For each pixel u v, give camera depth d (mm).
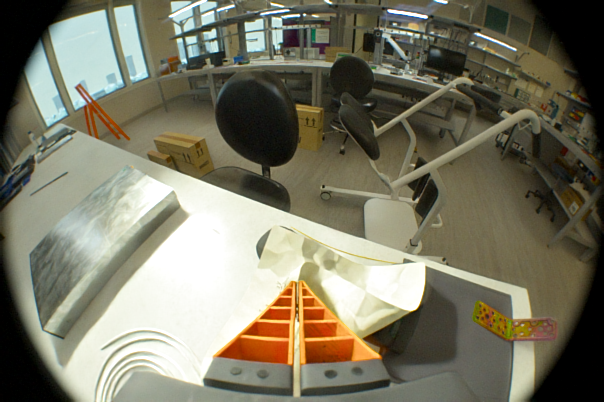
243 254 270
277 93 574
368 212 1298
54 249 194
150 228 285
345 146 2173
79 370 106
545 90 2270
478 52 2871
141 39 2970
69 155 617
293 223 312
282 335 94
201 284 233
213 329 191
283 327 94
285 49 2829
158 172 431
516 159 2220
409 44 3557
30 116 1382
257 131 696
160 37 3268
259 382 51
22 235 242
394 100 2842
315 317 110
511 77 2660
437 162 595
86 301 176
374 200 1383
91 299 185
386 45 2256
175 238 286
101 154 557
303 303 126
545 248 995
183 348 169
